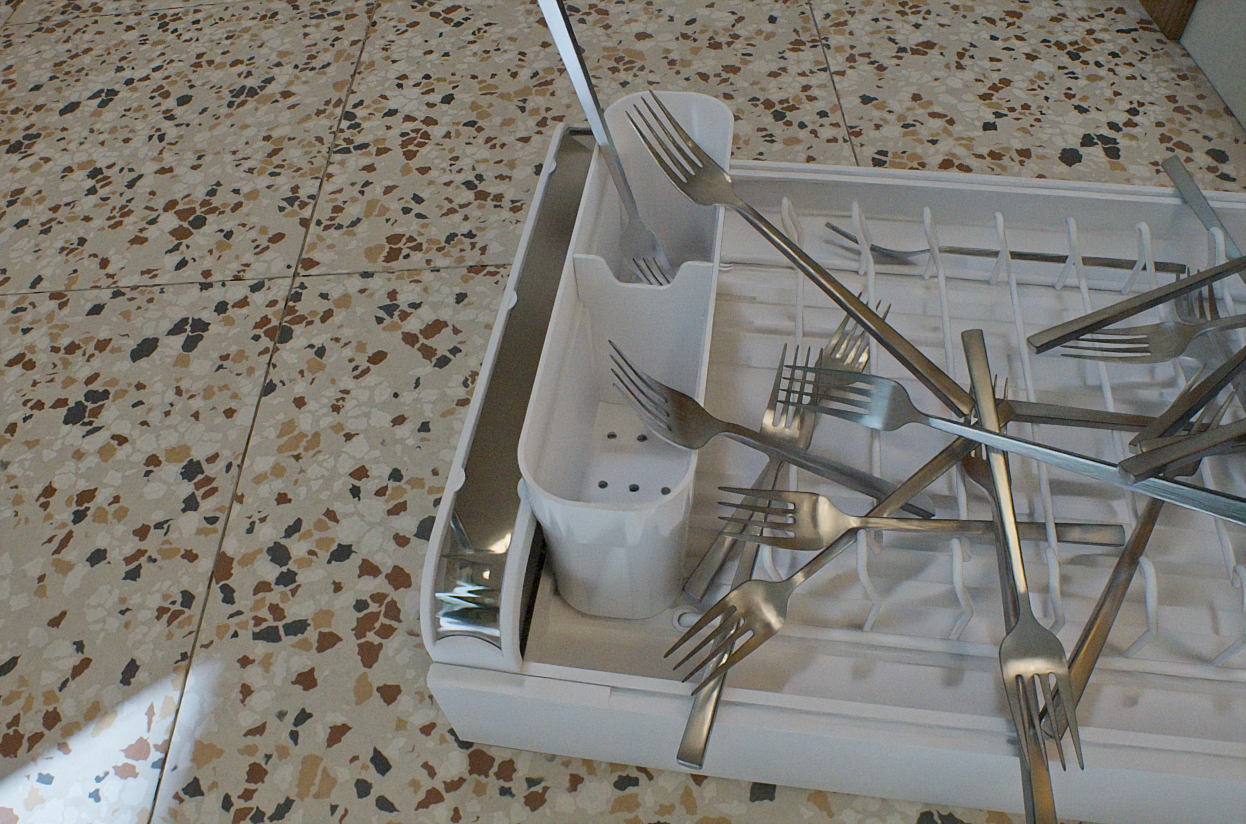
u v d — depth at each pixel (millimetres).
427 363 568
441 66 772
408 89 755
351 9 846
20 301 633
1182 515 417
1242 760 321
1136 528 367
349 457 529
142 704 445
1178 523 413
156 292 627
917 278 519
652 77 739
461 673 363
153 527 509
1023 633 341
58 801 418
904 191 524
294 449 535
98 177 715
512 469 370
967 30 754
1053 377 473
